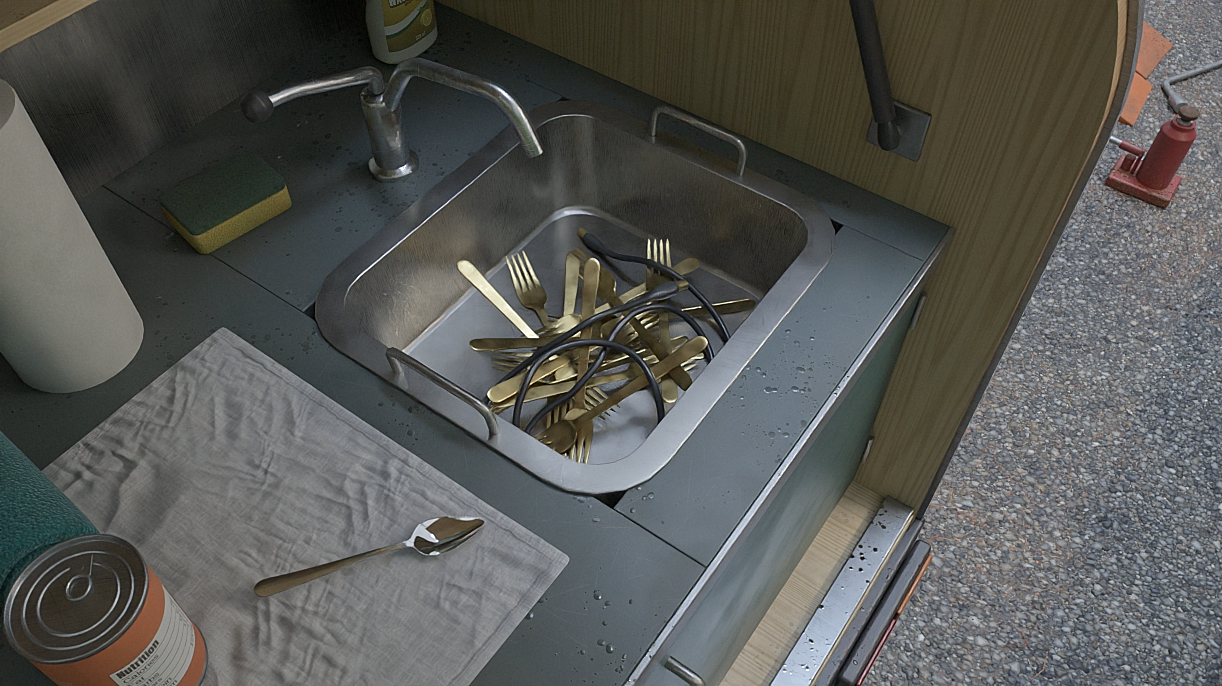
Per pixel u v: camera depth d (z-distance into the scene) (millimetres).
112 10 864
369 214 912
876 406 1088
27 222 669
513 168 980
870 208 919
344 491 727
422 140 978
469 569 688
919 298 970
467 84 792
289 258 876
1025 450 1820
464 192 931
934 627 1605
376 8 1008
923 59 813
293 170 950
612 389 923
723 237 986
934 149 863
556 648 653
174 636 596
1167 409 1879
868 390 977
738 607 924
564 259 1029
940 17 781
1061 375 1929
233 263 872
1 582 604
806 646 1102
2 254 670
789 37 878
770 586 1045
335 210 915
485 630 660
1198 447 1825
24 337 728
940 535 1710
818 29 854
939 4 774
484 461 744
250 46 1004
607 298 950
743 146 921
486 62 1059
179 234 896
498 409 875
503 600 673
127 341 792
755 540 828
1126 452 1818
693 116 1003
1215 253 2139
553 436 880
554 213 1068
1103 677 1554
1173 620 1614
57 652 538
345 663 646
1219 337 1991
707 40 935
